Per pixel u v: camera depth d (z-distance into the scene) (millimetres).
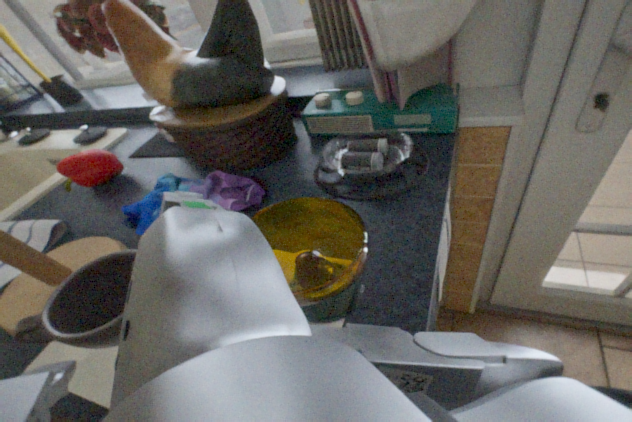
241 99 450
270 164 535
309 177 485
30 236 503
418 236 360
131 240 464
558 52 486
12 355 358
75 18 597
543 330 1053
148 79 465
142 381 61
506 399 58
